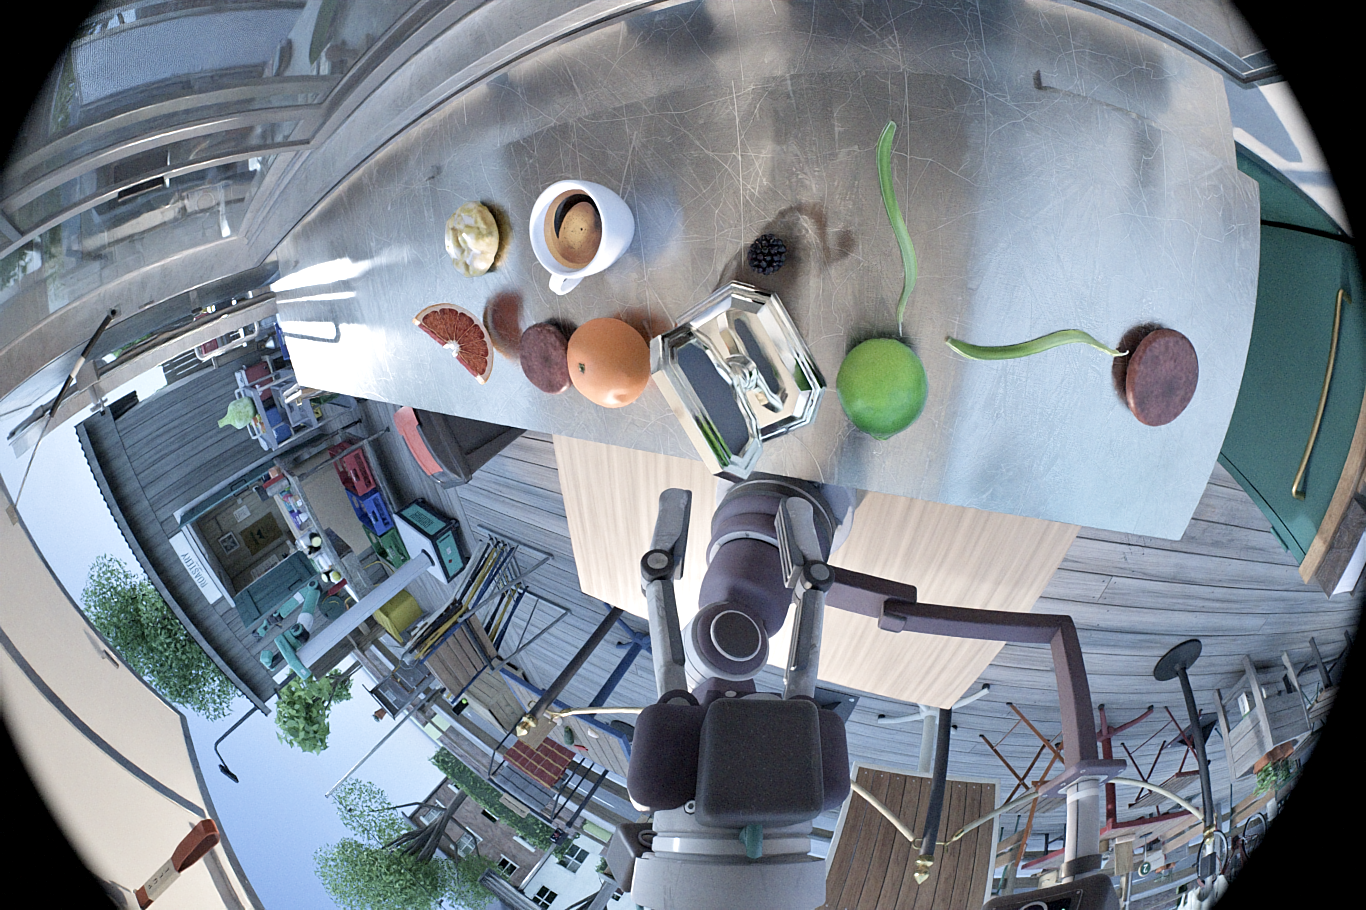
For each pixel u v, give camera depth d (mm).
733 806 55
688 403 215
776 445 309
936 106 157
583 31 192
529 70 274
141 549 1773
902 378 200
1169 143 76
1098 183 124
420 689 3914
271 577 3291
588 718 1488
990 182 163
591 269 251
